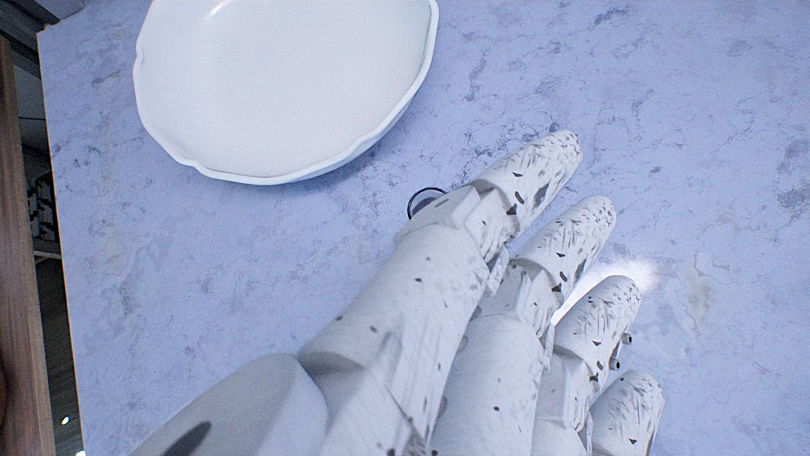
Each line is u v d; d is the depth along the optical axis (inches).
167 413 8.61
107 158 10.91
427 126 9.38
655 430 2.73
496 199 2.14
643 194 8.06
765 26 8.56
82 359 9.35
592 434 2.63
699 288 7.41
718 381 6.96
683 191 7.94
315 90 9.77
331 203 9.29
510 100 9.18
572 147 2.62
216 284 9.25
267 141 9.58
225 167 8.70
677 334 7.27
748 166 7.85
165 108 9.22
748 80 8.31
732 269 7.40
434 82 9.68
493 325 2.00
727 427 6.76
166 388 8.77
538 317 2.32
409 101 7.68
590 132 8.62
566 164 2.54
